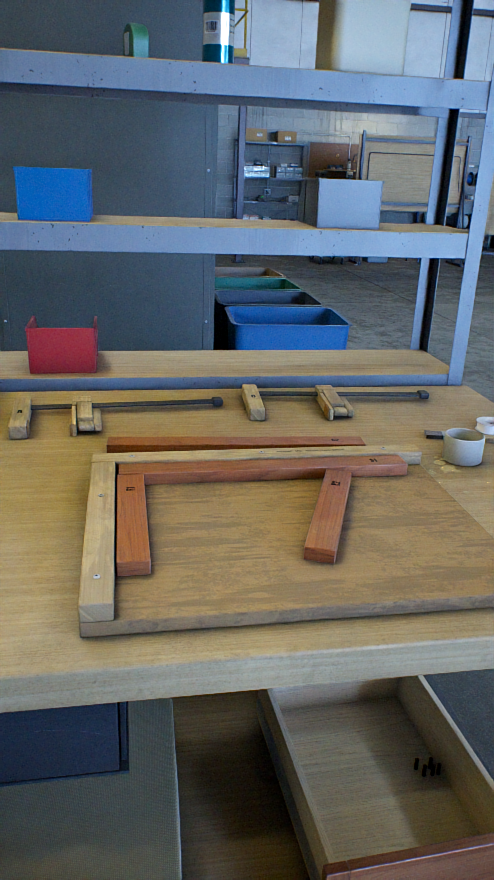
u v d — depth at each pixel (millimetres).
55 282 2812
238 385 1576
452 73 1638
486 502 1053
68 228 1397
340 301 7720
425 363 1735
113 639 717
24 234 1387
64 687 675
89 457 1154
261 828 1292
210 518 932
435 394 1561
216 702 1591
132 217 1589
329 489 987
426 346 1849
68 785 1274
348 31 1404
